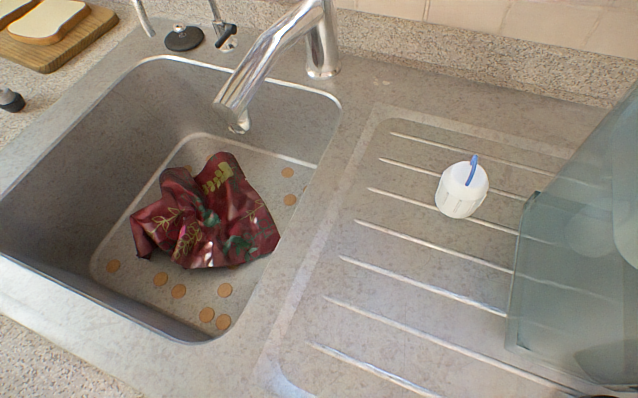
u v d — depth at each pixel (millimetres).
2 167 436
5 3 607
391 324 312
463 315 313
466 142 416
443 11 442
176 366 301
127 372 300
